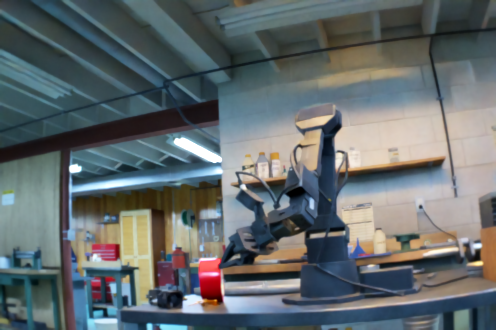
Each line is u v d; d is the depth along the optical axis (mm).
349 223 2874
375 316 698
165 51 3167
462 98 2770
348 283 854
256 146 3199
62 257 4062
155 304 924
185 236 8175
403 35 2995
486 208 769
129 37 2662
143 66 3107
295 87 3191
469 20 2798
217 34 3070
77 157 5437
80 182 6768
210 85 3914
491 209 729
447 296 667
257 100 3269
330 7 2224
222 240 7911
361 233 2834
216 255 7902
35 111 3751
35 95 3266
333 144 1020
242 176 3071
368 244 2786
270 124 3198
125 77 3303
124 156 5895
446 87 2826
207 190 8218
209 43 2971
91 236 8818
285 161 3108
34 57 2769
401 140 2866
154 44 3001
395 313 688
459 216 2636
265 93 3259
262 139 3196
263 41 2833
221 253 7879
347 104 3043
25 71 2625
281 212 815
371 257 2220
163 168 6290
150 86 3699
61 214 4161
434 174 2747
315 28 2618
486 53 2758
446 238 2619
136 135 3976
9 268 3713
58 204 4147
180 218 8280
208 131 4811
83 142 4251
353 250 2811
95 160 5832
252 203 848
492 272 731
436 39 2908
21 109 3557
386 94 2963
